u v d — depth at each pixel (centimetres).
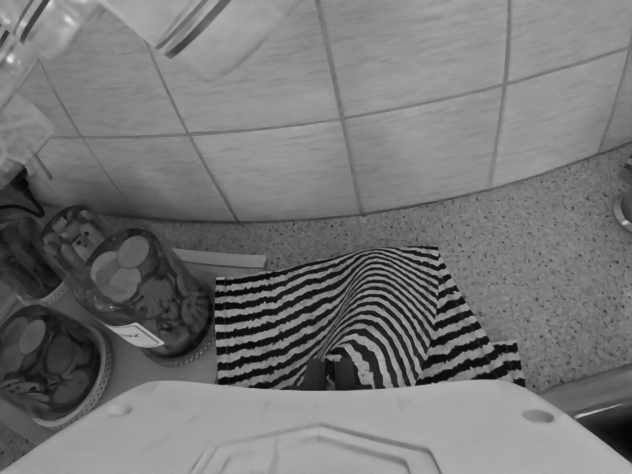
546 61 23.7
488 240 24.4
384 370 9.8
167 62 26.4
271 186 31.0
